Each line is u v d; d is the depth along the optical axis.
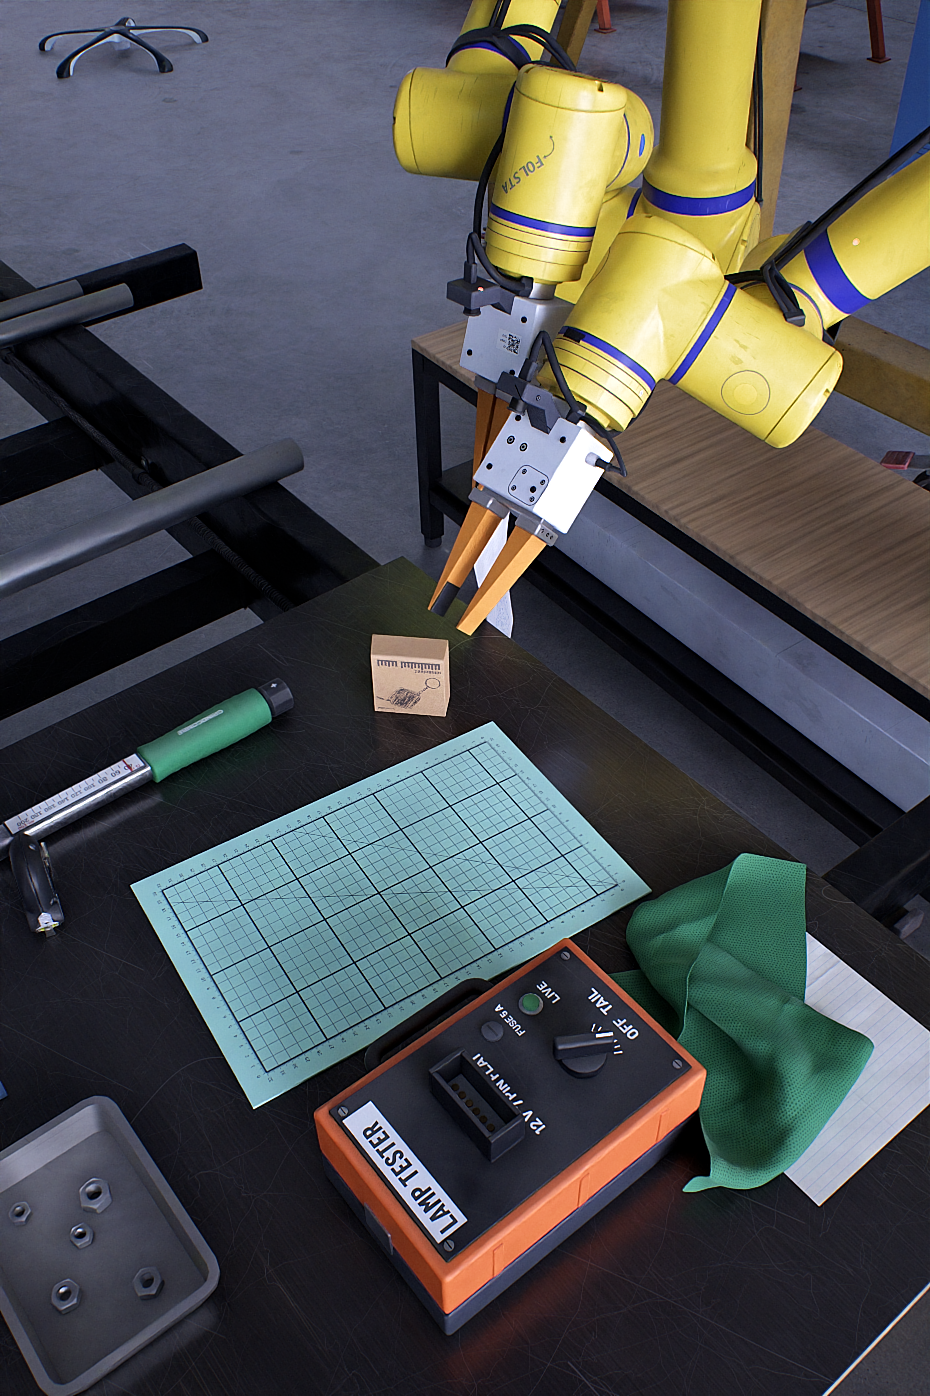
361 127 4.050
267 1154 0.881
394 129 1.262
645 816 1.104
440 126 1.244
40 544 1.368
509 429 1.161
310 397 2.796
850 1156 0.873
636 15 4.910
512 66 1.265
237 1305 0.807
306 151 3.902
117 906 1.040
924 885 1.301
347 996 0.970
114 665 1.579
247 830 1.099
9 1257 0.828
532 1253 0.803
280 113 4.161
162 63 4.484
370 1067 0.868
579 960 0.891
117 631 1.553
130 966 0.997
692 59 1.616
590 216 1.148
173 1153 0.883
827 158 3.780
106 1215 0.848
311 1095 0.914
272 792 1.131
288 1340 0.791
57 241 3.440
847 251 1.148
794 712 1.774
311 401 2.784
